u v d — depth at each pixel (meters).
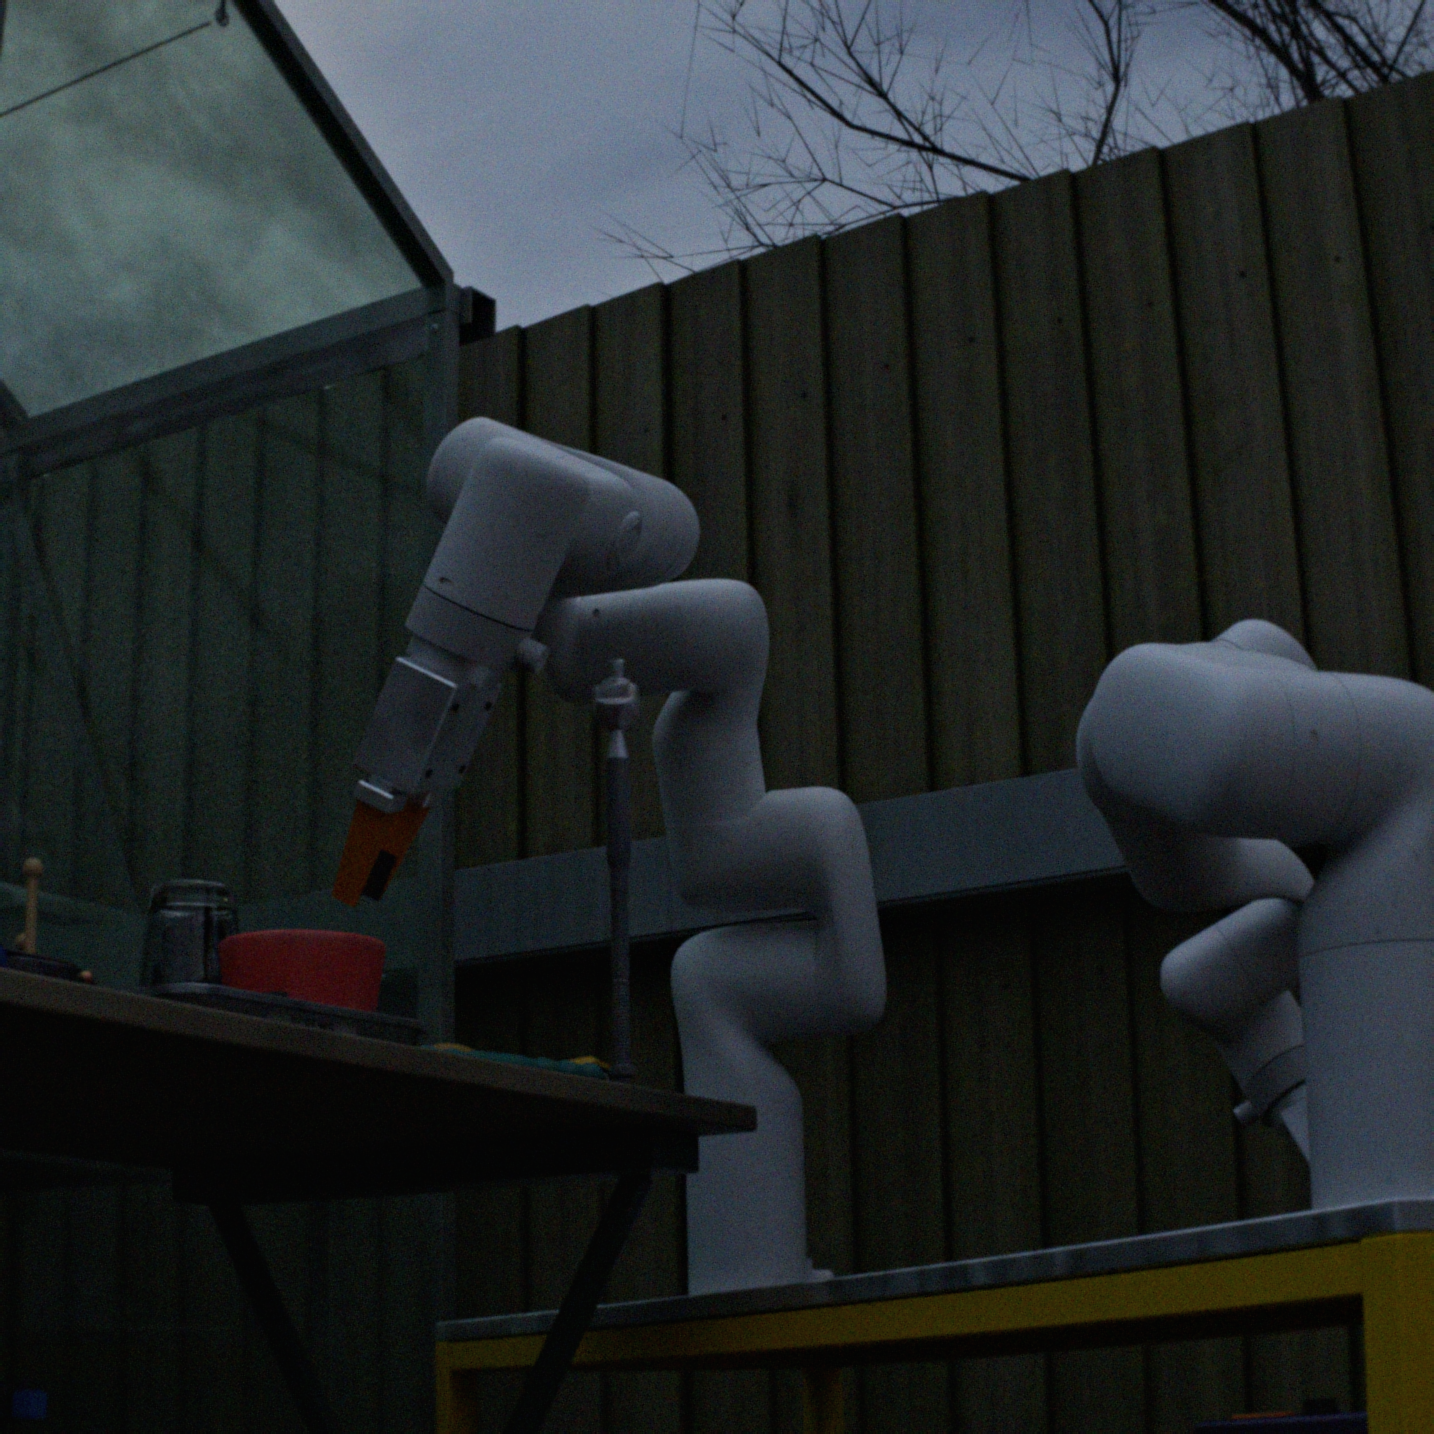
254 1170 1.862
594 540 1.626
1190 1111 2.358
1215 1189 2.325
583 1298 1.724
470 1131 1.702
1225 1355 2.283
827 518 2.711
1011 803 2.447
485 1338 2.054
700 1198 2.028
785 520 2.746
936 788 2.585
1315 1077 1.372
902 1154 2.511
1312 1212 1.148
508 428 1.675
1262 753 1.358
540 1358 1.731
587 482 1.593
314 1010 1.424
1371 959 1.357
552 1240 2.713
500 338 3.015
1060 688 2.527
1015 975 2.484
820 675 2.677
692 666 1.977
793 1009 2.046
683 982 2.072
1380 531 2.371
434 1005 2.375
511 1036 2.792
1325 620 2.392
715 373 2.835
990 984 2.500
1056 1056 2.450
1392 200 2.437
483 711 1.640
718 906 2.065
